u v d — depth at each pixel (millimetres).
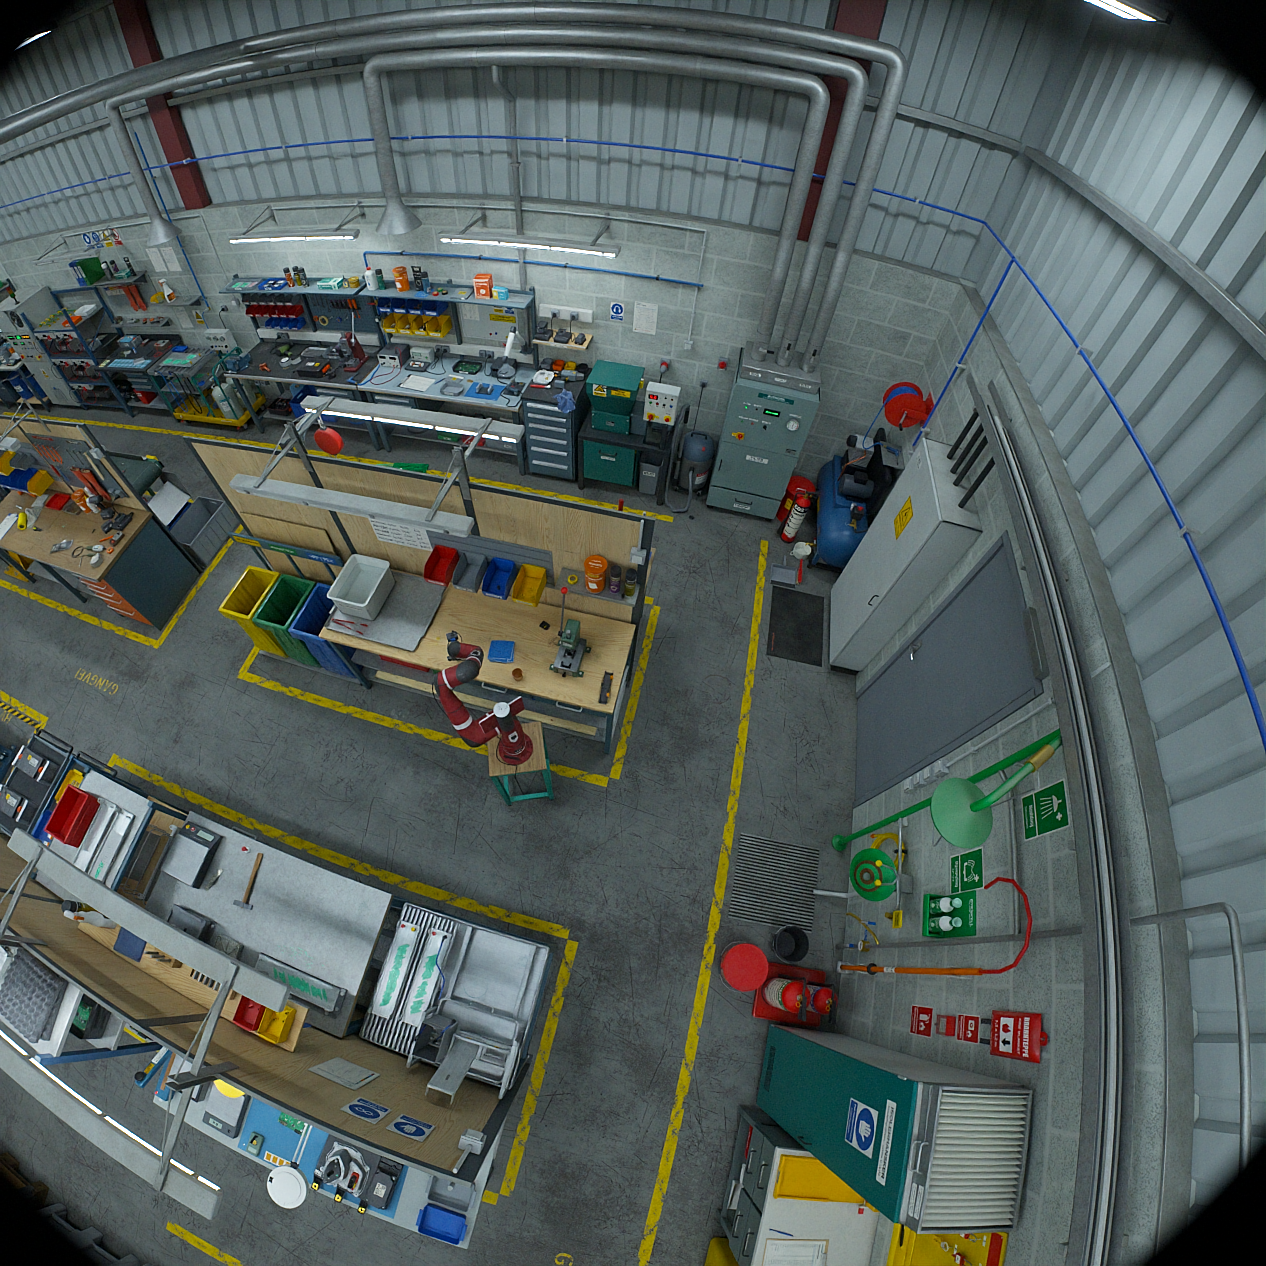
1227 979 965
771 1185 1917
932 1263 1355
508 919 3336
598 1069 2866
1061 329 2438
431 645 3410
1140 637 1681
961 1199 1204
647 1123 2697
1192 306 1479
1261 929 941
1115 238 1956
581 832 3680
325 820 3592
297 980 2297
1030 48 2165
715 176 3466
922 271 3534
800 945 3243
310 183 3955
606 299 4413
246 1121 1894
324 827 3564
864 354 4244
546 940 3280
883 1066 1765
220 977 1432
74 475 3731
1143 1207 796
